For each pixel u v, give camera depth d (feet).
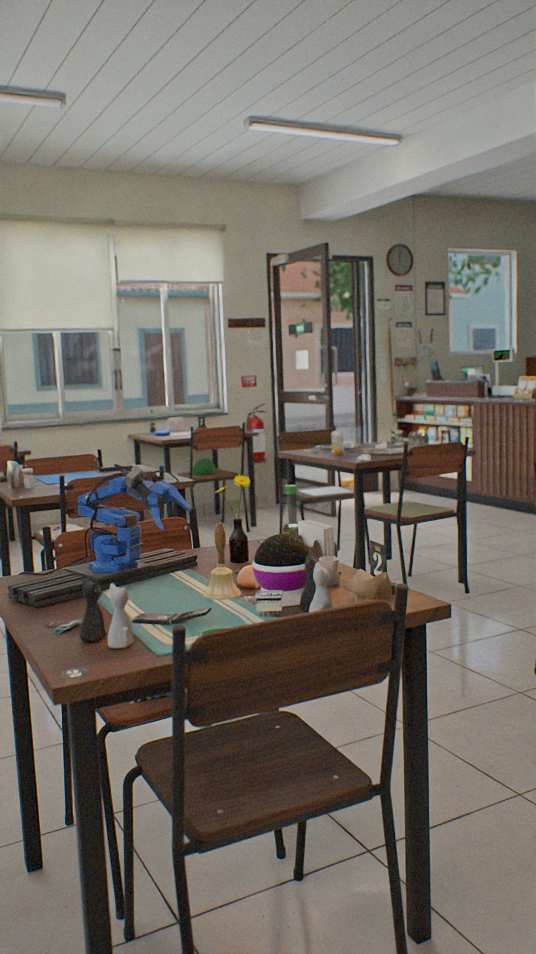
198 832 4.503
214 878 6.436
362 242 24.512
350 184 21.022
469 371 22.493
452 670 10.563
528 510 21.022
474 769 7.985
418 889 5.563
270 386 23.507
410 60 14.033
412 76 14.822
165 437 19.844
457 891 6.160
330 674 4.613
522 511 21.217
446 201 25.840
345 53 13.601
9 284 19.730
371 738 8.735
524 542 17.732
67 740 7.067
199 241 21.916
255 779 5.042
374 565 5.685
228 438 19.573
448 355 26.465
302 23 12.344
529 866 6.428
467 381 22.485
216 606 5.435
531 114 15.434
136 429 21.734
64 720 7.012
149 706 6.211
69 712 4.379
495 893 6.119
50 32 12.305
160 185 21.411
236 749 5.450
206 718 4.309
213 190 22.119
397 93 15.724
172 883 6.394
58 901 6.231
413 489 25.323
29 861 6.603
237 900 6.158
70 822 7.276
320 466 14.346
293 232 23.385
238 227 22.567
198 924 5.908
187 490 22.595
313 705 9.646
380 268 24.905
